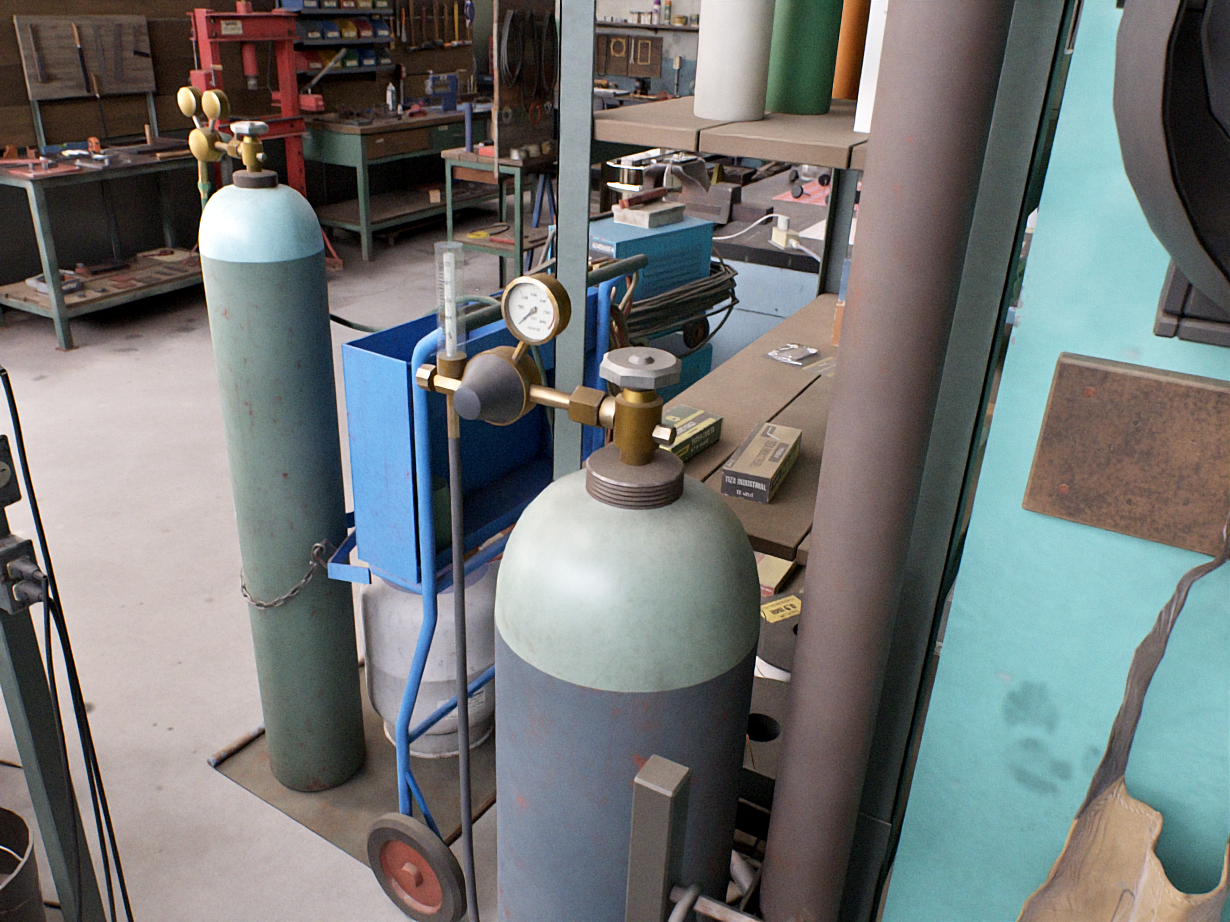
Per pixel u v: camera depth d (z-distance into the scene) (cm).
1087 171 66.7
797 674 82.4
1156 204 42.9
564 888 87.1
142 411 442.5
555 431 102.4
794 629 140.0
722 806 87.3
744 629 80.2
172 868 218.6
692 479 85.1
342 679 230.9
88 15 537.7
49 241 487.1
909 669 92.0
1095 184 66.8
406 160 795.4
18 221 539.5
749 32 87.7
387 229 726.3
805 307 165.6
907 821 92.9
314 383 199.6
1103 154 65.9
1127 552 74.3
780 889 90.8
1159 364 68.8
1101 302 69.2
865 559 74.7
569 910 88.0
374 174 769.4
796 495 103.5
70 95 538.8
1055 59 69.1
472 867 102.9
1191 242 40.2
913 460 71.6
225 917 207.8
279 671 224.2
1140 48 40.8
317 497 208.9
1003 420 75.3
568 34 86.2
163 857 221.2
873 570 75.0
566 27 86.0
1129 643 76.7
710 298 287.1
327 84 702.5
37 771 165.9
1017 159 72.5
